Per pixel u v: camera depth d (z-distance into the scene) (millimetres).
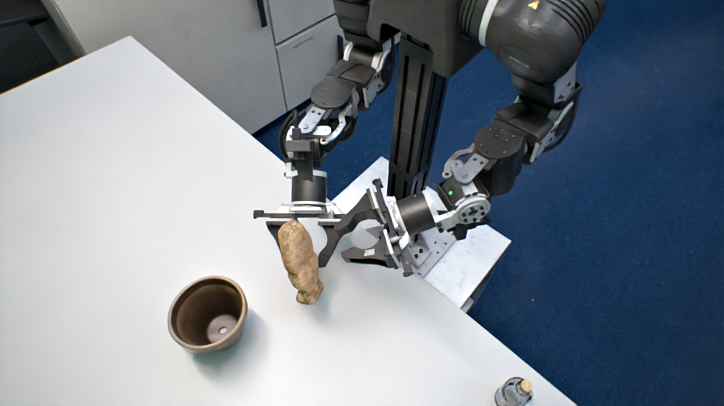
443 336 735
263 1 1532
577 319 1525
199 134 986
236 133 990
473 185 599
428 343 728
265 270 798
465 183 597
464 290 1072
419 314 756
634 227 1744
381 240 620
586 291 1585
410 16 563
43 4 1236
